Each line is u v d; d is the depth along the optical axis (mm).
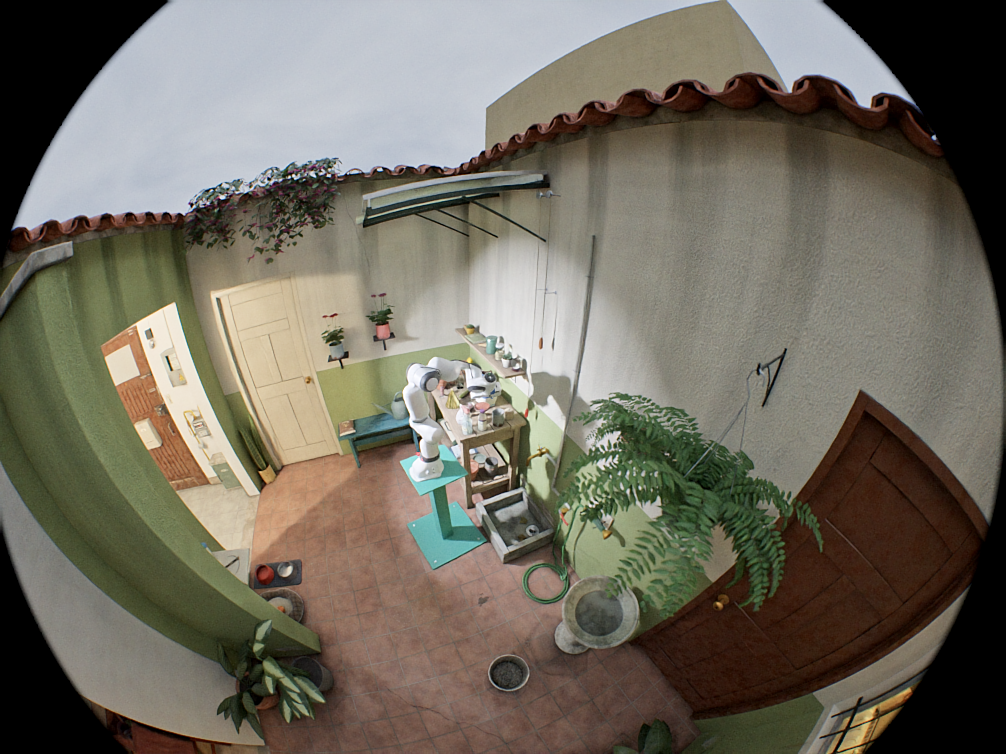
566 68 1574
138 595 408
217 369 1919
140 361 1375
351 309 2338
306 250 1902
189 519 1117
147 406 1570
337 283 2168
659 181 771
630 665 1263
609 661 1317
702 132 527
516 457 2412
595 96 1525
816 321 446
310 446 2814
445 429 3050
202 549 688
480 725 986
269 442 2536
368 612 1601
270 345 2153
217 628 754
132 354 1289
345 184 1768
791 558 570
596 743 816
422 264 2424
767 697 418
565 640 1446
